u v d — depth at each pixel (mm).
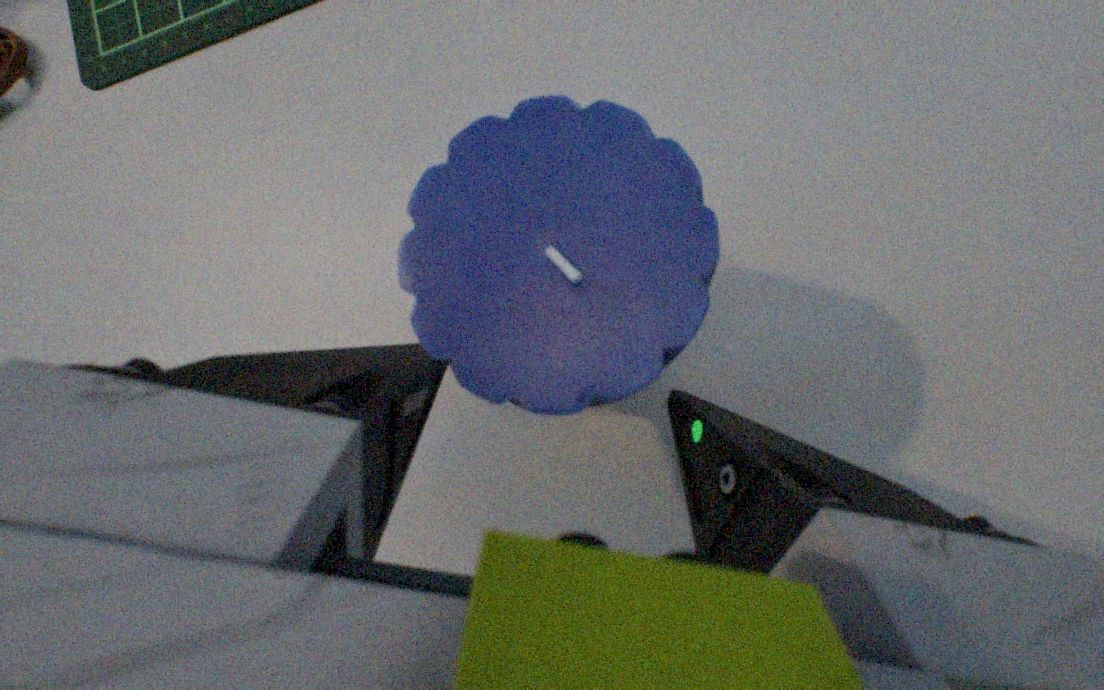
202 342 218
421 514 197
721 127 190
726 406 182
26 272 235
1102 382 164
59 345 229
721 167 188
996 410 168
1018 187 172
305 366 77
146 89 232
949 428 170
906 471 171
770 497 74
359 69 216
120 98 234
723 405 182
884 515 67
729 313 184
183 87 229
